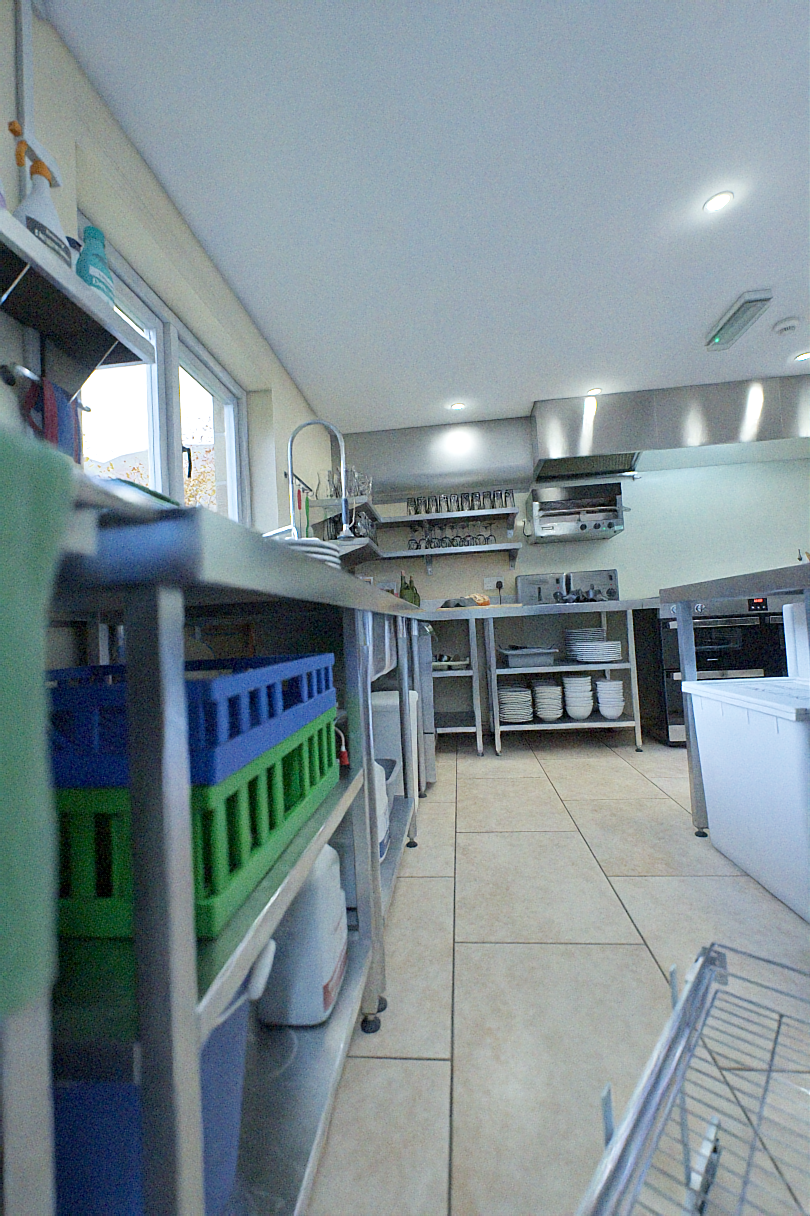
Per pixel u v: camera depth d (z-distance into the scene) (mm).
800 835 1310
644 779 2542
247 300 2172
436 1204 721
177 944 365
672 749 3076
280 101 1370
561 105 1422
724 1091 867
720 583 1508
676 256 2047
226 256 1915
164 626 373
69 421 1052
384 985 1101
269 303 2199
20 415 1018
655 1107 526
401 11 1185
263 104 1375
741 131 1528
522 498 3798
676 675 3010
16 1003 179
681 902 1441
